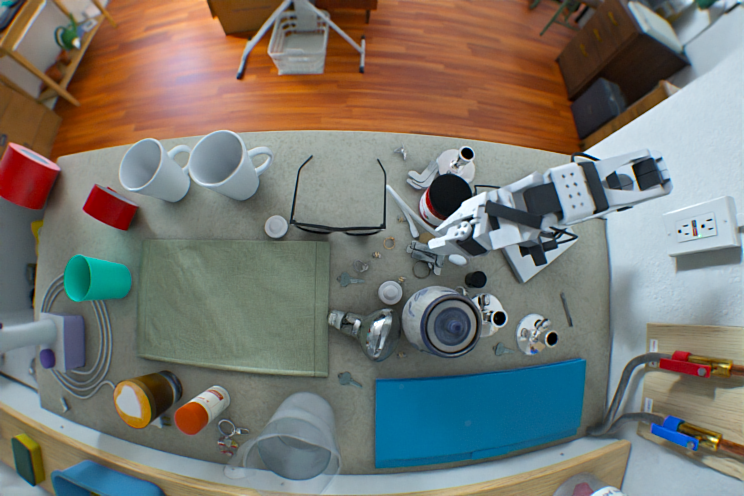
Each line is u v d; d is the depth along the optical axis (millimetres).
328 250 422
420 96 1511
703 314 262
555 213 246
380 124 1461
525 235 249
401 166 460
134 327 384
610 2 1008
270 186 438
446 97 1525
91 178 412
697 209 260
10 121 901
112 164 420
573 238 277
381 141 465
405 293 430
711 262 255
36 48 990
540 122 1563
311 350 401
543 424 397
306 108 1444
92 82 1377
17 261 562
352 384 402
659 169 207
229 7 1279
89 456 267
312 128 1428
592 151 511
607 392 438
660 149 338
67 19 1159
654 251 366
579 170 216
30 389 372
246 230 425
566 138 1566
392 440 378
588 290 457
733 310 213
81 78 1375
